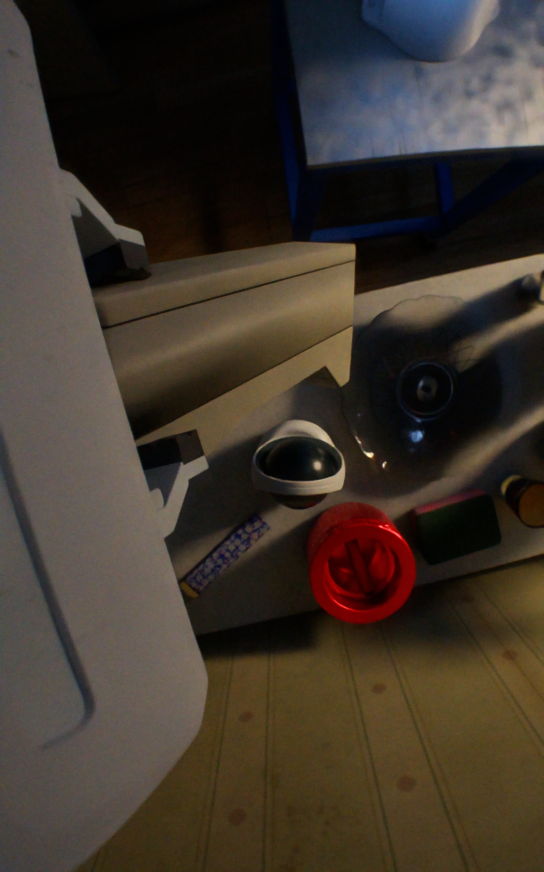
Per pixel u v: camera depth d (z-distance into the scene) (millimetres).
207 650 566
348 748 376
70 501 95
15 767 69
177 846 314
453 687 415
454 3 474
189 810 345
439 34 528
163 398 168
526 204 1266
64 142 1221
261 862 291
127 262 148
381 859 275
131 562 107
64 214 111
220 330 188
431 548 529
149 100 1210
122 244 147
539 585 532
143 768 94
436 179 1076
